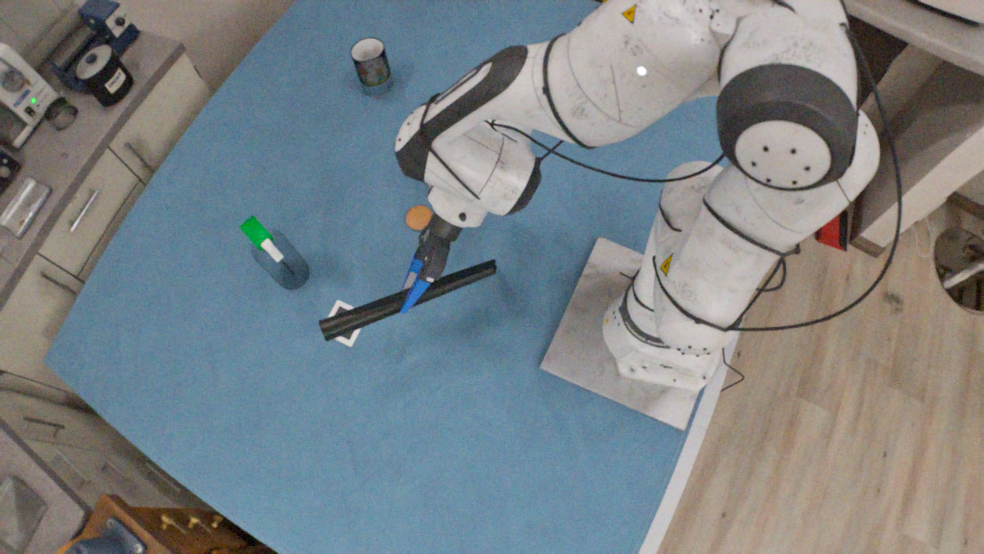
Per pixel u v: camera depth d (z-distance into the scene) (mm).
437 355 993
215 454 933
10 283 1013
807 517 1545
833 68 310
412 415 953
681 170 679
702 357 882
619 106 431
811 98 300
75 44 1300
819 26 321
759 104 317
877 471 1577
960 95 1331
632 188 1106
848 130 306
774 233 484
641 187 1107
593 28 413
